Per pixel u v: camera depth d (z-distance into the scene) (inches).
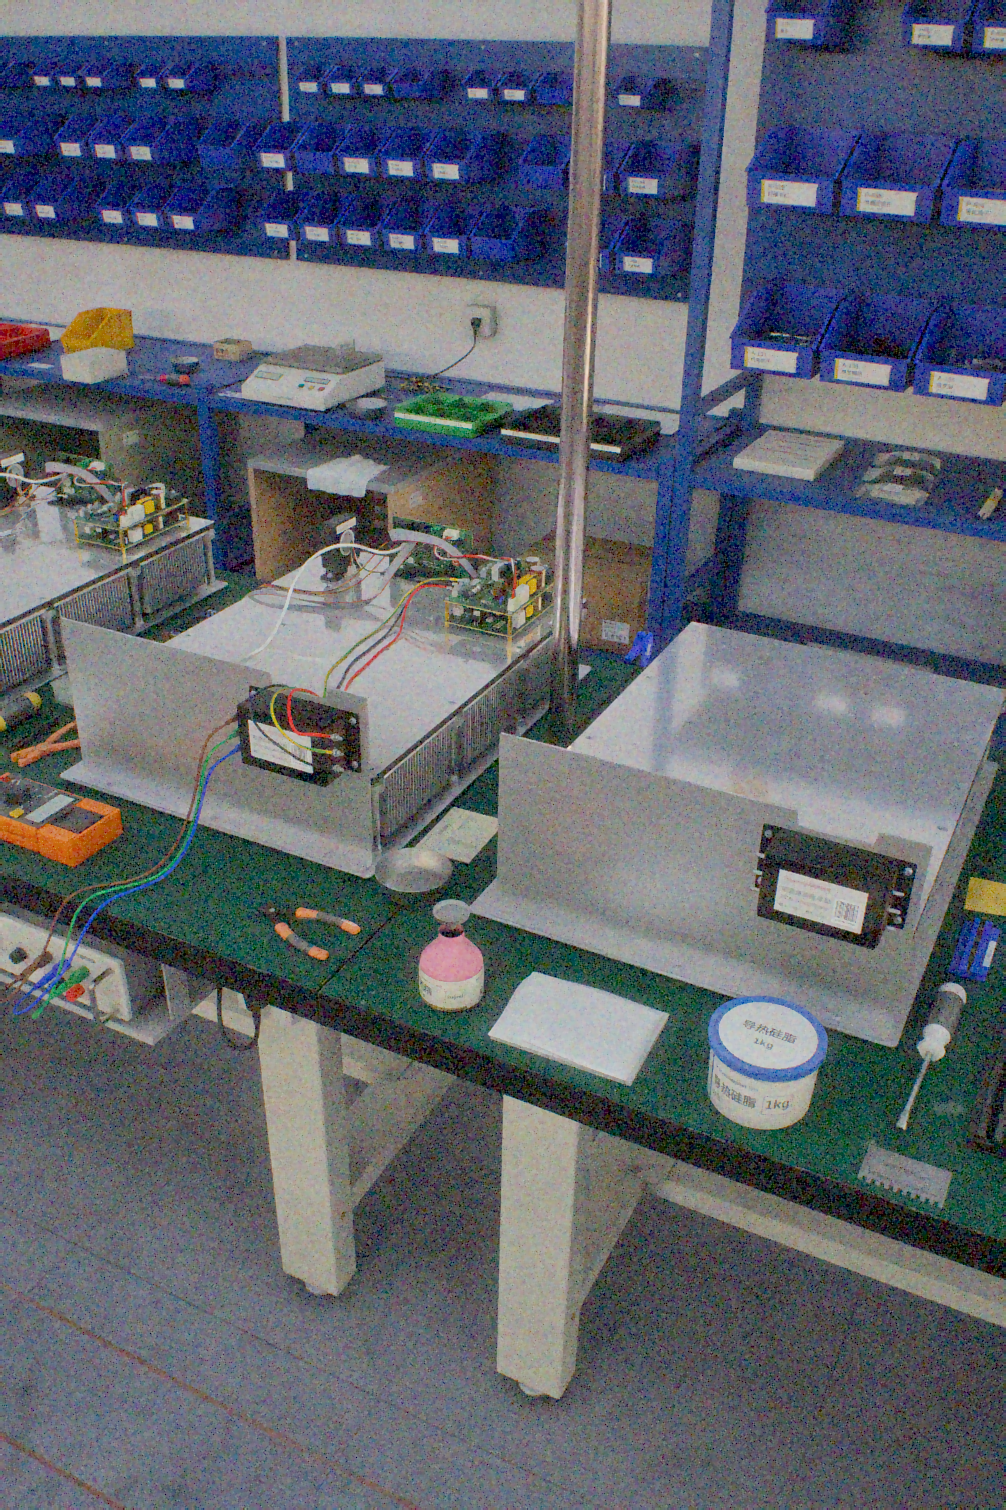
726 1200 74.23
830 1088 48.97
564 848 54.87
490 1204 83.57
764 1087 45.92
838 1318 76.39
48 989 57.38
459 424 136.98
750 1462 68.39
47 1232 80.62
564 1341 67.94
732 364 118.45
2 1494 65.73
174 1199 83.26
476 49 141.96
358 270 162.03
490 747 70.53
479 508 161.06
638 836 52.81
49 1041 95.81
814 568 152.19
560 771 53.16
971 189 102.58
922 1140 46.70
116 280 179.90
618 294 147.33
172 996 62.14
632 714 64.41
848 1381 72.71
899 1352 74.37
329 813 60.39
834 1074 49.63
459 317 158.63
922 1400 71.66
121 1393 71.11
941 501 122.72
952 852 62.46
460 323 158.94
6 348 166.17
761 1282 78.60
